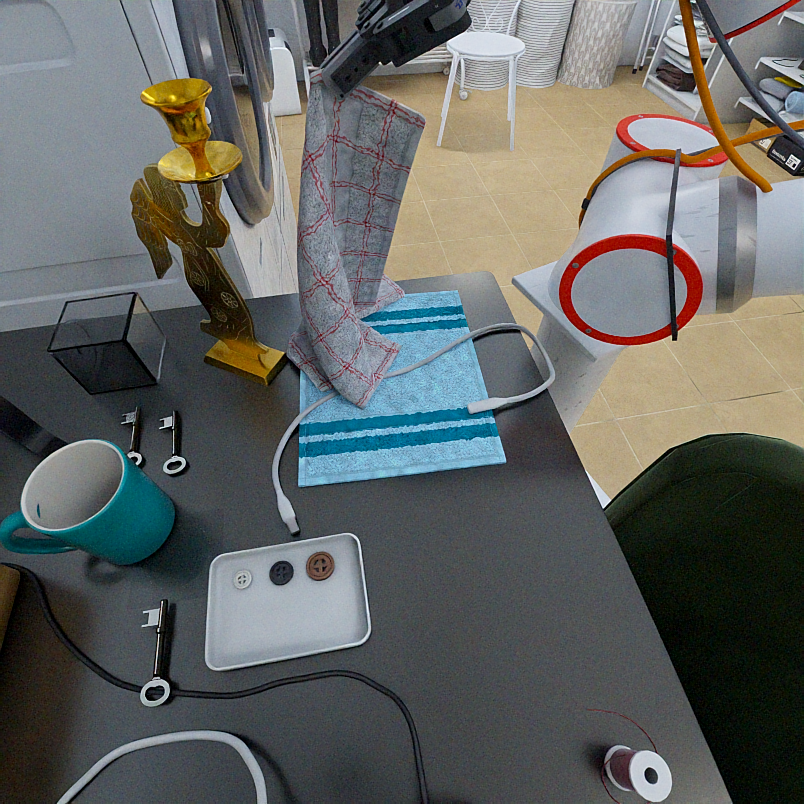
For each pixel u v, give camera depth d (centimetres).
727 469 32.9
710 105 29.6
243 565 37.6
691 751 30.0
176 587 36.6
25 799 28.1
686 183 38.4
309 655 33.8
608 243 34.6
